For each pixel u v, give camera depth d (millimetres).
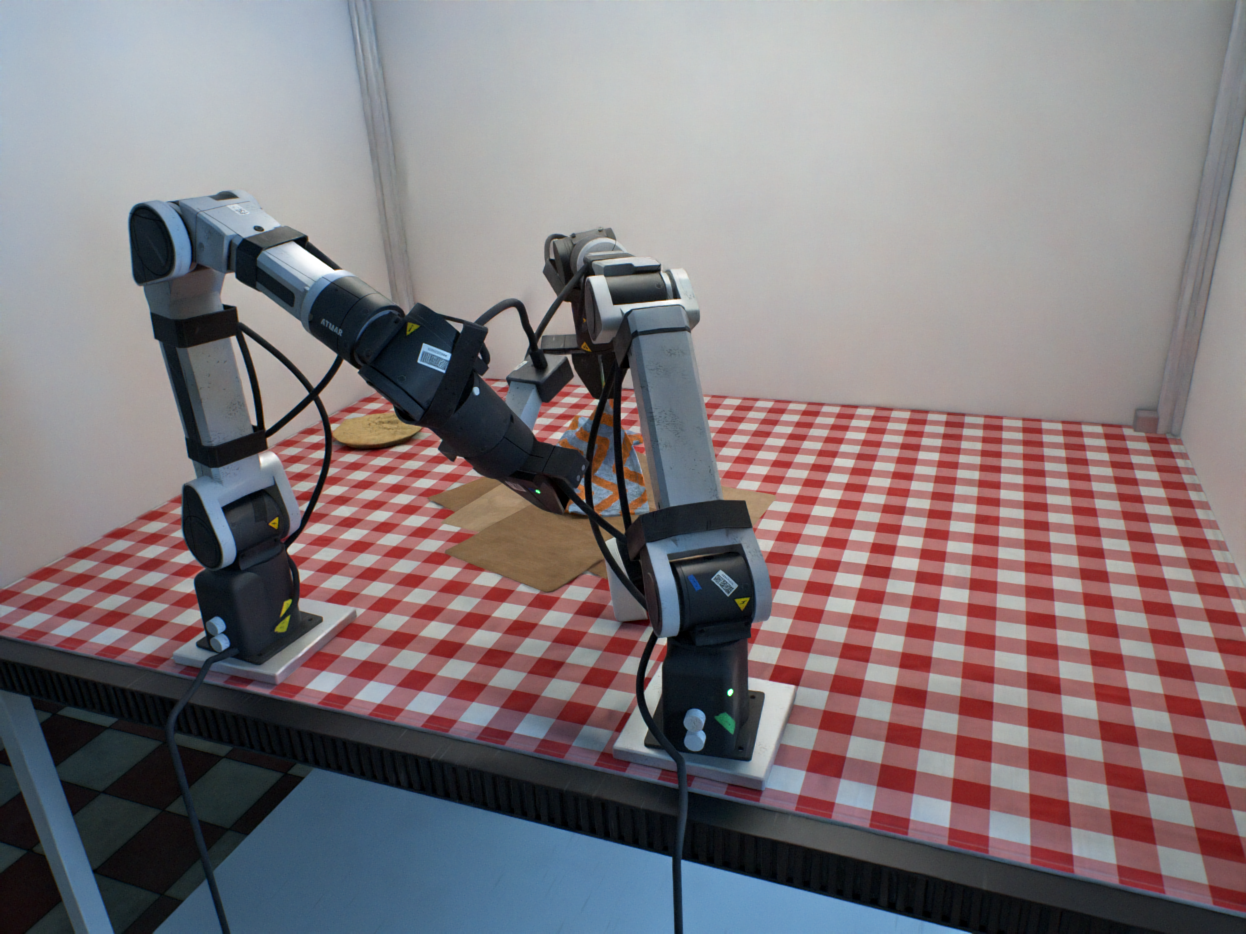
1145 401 1413
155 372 1292
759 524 1182
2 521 1110
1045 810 716
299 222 1528
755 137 1464
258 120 1422
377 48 1622
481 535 1182
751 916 1355
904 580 1039
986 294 1433
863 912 1353
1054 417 1468
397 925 1369
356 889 1433
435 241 1735
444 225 1716
